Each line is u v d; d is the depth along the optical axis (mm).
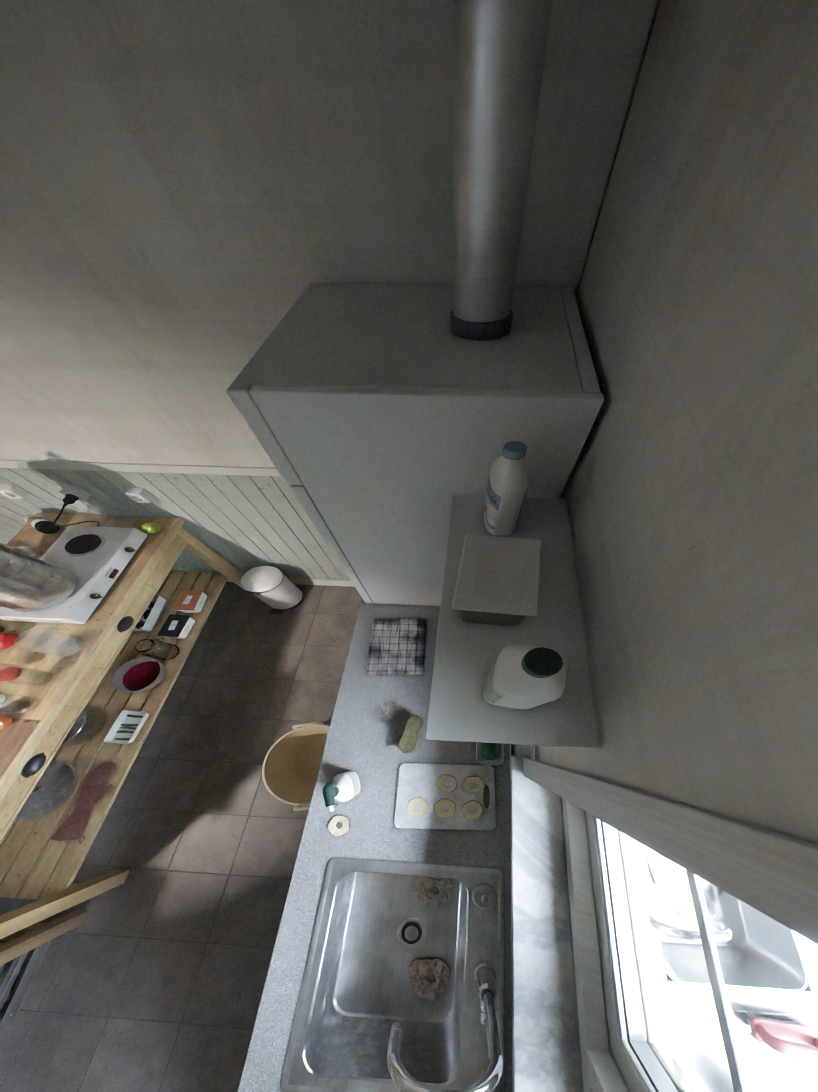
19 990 1440
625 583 467
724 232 322
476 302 601
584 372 590
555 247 747
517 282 808
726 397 304
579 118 591
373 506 837
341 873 993
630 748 421
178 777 1897
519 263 776
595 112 585
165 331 949
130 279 841
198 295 865
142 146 644
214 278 830
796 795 217
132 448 1368
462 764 1142
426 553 1043
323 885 978
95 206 723
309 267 801
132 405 1179
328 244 762
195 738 2002
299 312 725
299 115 603
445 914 1070
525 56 386
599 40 525
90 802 1618
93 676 1450
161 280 839
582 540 653
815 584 215
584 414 574
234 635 2347
